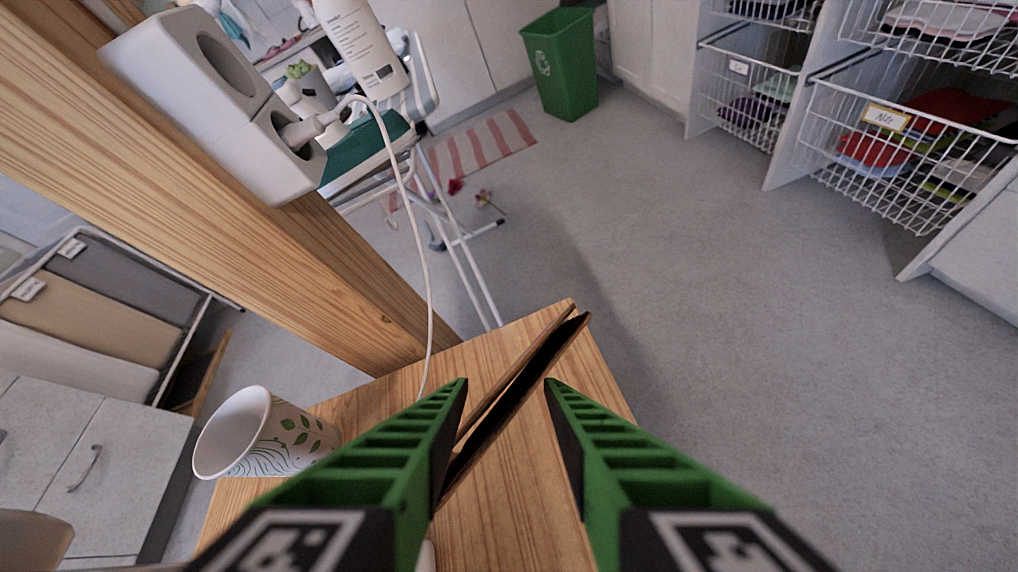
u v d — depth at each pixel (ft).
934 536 2.059
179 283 6.365
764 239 3.651
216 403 5.292
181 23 0.615
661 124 5.550
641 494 0.225
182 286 5.894
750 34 4.153
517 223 5.328
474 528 0.889
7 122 0.569
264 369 5.378
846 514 2.241
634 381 3.240
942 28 2.223
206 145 0.704
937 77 3.357
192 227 0.778
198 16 0.670
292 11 7.560
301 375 4.981
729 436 2.718
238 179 0.769
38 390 3.427
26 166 0.620
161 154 0.657
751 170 4.292
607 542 0.211
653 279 3.842
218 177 0.721
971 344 2.532
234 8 7.217
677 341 3.324
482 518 0.896
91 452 3.595
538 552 0.810
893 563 2.053
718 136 4.890
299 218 0.934
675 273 3.788
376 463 0.262
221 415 1.020
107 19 0.604
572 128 6.479
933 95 3.168
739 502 0.202
